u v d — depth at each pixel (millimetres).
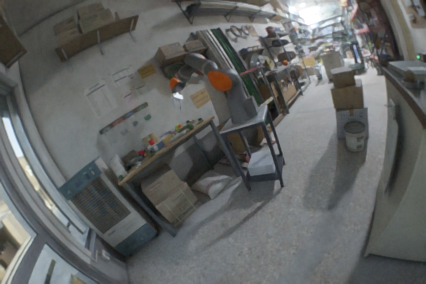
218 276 761
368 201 563
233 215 1241
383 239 220
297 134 1821
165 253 1136
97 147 1424
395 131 223
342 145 1147
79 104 1272
